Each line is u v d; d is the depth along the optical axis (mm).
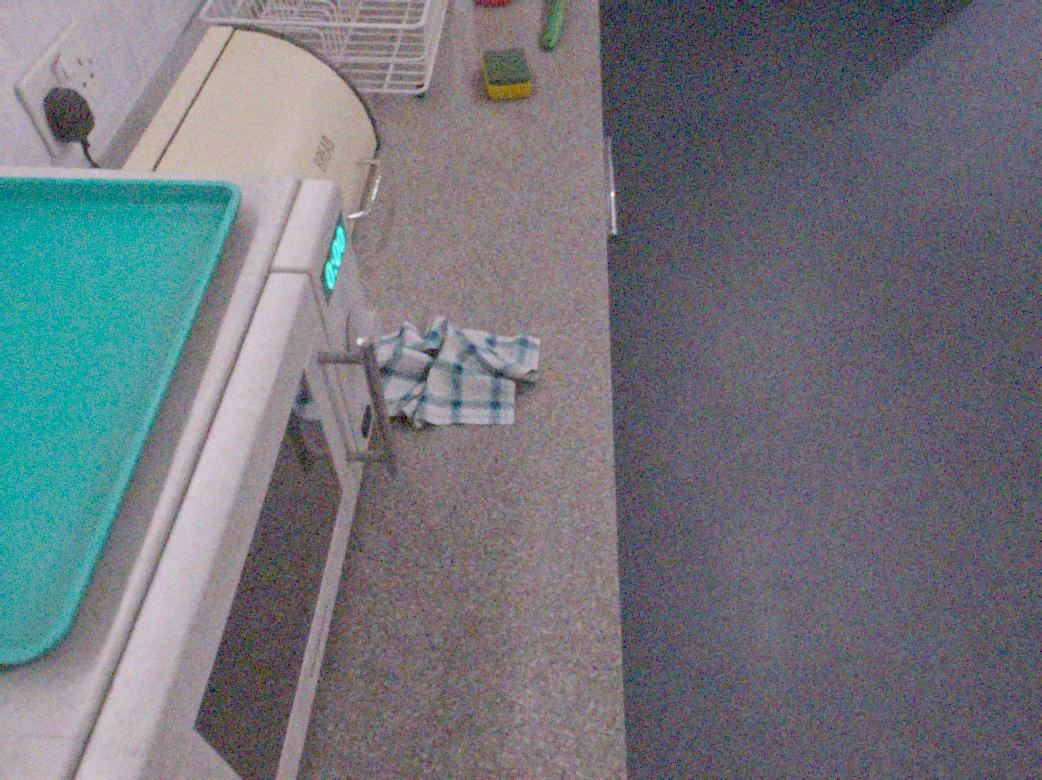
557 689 647
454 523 746
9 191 607
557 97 1238
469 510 755
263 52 1001
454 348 840
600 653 666
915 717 1521
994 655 1600
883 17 3364
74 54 930
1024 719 1522
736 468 1886
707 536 1768
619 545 1752
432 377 830
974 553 1745
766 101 2947
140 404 488
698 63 3128
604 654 665
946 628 1635
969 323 2201
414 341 856
